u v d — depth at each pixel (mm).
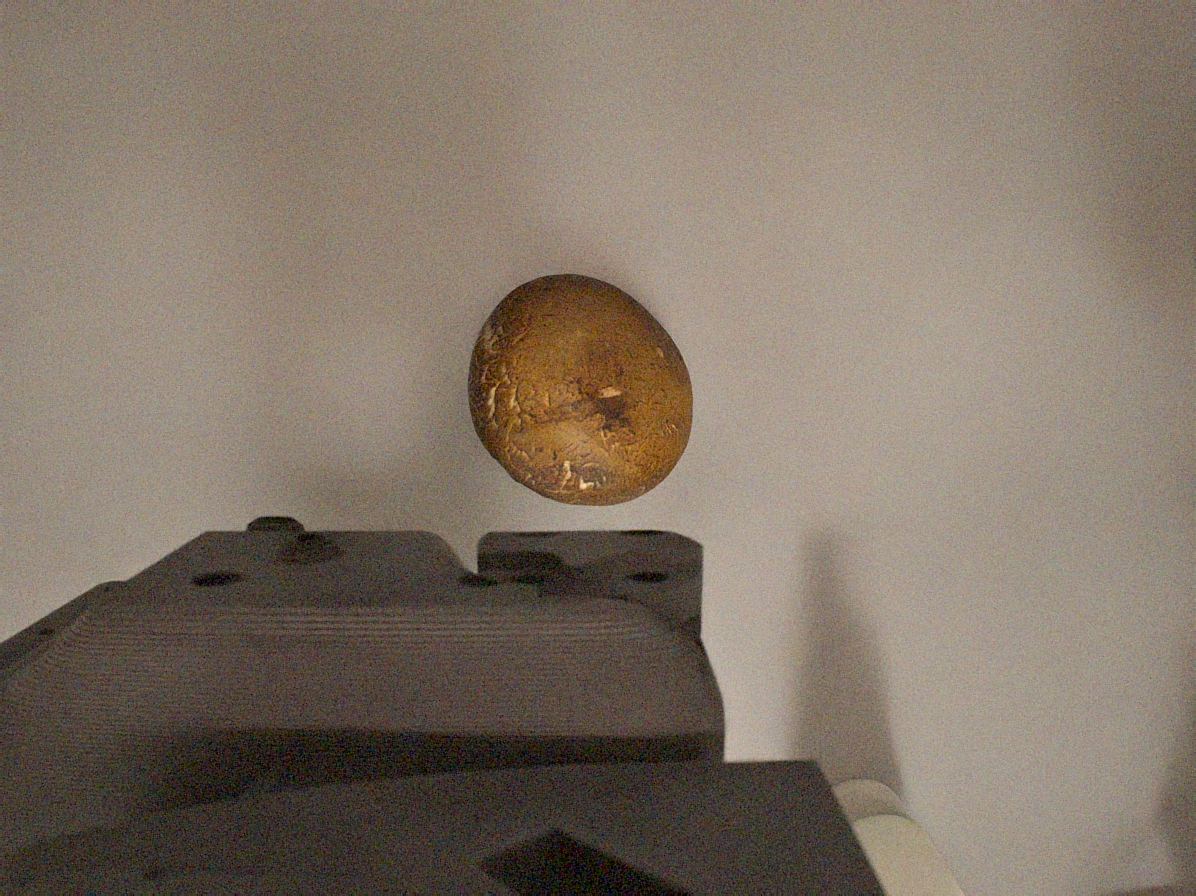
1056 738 266
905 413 250
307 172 238
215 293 242
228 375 246
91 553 253
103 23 231
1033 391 249
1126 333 247
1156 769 268
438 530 253
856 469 252
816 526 254
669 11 233
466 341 245
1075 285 245
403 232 241
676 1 232
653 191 240
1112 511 255
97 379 245
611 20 233
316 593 65
